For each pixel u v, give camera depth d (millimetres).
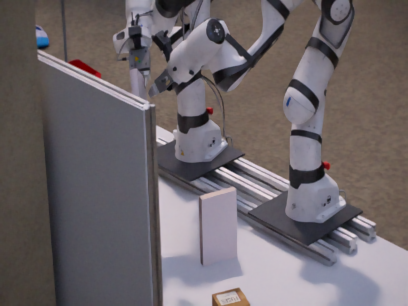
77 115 2415
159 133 4315
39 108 2459
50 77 2474
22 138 2442
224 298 3000
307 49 3380
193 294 3262
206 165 3918
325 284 3282
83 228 2503
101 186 2399
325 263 3379
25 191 2479
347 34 3322
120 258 2401
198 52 3116
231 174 3862
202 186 3801
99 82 2358
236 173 3962
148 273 2324
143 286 2351
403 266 3354
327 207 3560
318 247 3389
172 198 3818
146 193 2262
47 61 2483
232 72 3169
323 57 3338
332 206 3579
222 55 3175
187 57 3144
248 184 3796
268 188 3837
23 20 2377
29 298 2552
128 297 2411
